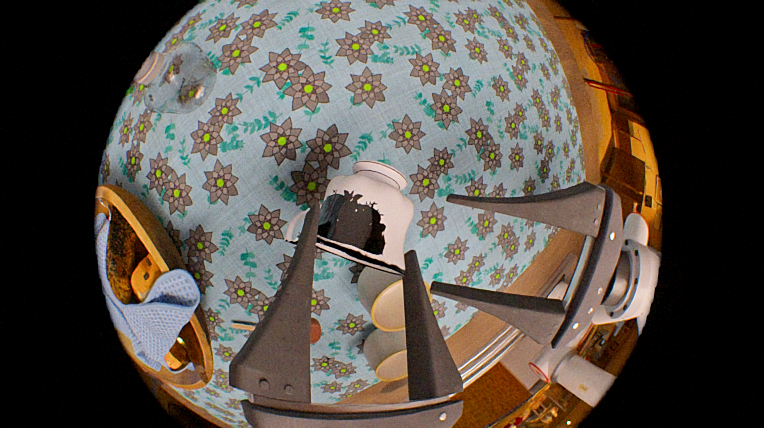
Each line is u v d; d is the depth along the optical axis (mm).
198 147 231
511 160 411
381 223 172
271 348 90
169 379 198
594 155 584
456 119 344
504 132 385
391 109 307
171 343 180
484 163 389
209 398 351
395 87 298
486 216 429
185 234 256
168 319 163
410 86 304
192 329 220
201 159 239
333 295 369
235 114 239
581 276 141
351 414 98
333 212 173
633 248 110
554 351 459
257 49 215
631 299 92
